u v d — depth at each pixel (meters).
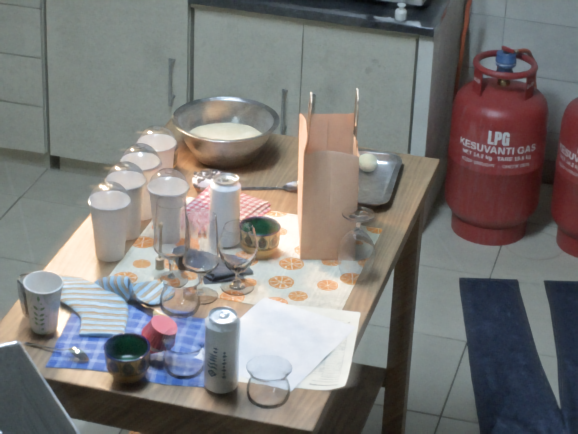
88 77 5.482
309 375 3.167
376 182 3.905
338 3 5.178
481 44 5.638
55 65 5.497
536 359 4.779
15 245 5.269
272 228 3.591
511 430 4.457
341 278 3.500
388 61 5.158
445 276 5.199
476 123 5.183
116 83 5.463
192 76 5.430
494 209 5.290
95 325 3.279
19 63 5.532
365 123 5.276
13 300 4.969
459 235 5.433
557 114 5.674
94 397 3.112
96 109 5.529
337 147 3.684
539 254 5.347
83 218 5.448
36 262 5.178
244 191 3.841
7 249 5.244
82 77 5.489
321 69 5.234
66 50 5.460
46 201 5.545
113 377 3.130
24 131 5.648
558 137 5.712
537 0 5.511
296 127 5.351
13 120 5.641
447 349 4.820
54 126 5.605
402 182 3.912
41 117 5.604
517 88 5.233
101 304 3.341
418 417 4.507
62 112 5.572
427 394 4.608
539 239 5.438
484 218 5.311
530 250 5.369
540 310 5.034
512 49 5.180
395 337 4.204
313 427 3.017
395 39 5.119
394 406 4.299
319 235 3.537
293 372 3.173
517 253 5.348
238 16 5.231
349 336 3.297
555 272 5.246
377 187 3.882
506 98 5.189
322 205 3.510
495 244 5.385
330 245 3.549
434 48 5.100
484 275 5.215
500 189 5.255
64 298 3.356
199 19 5.274
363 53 5.170
